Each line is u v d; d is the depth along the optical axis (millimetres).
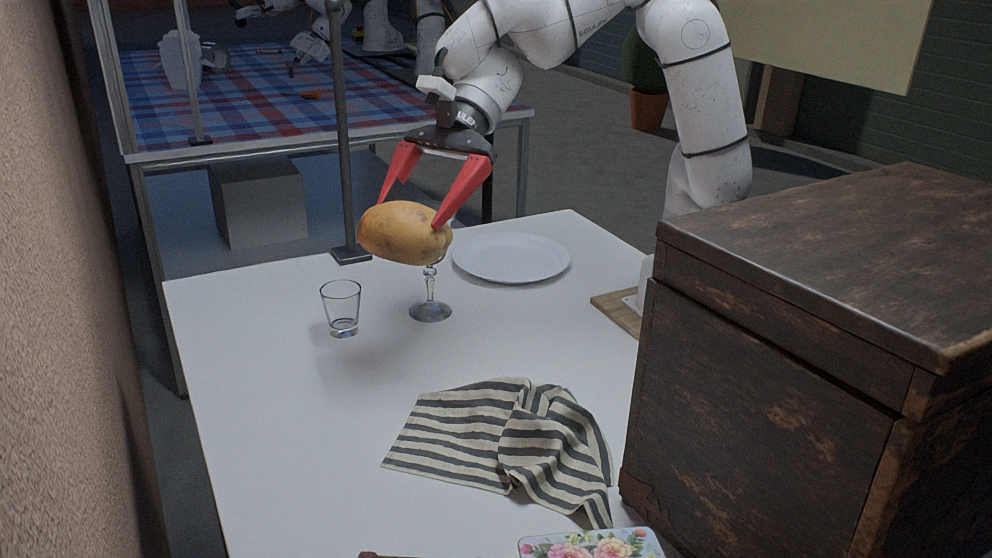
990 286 525
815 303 515
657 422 693
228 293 1182
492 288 1216
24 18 1043
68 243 952
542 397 883
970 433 525
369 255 1297
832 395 513
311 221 3134
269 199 2836
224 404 918
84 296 1013
